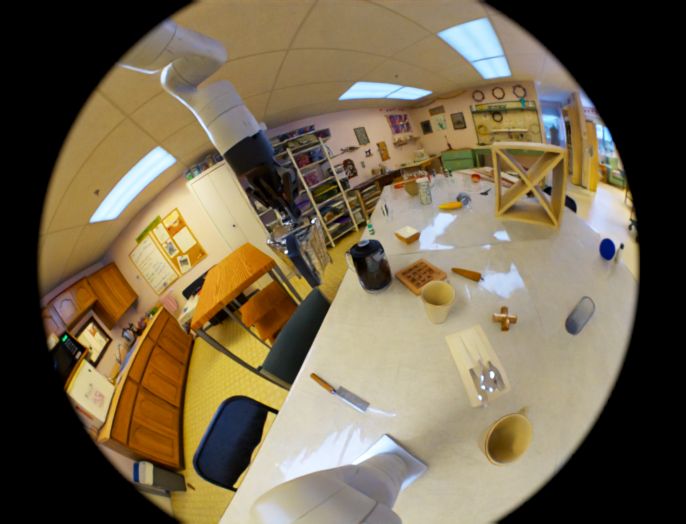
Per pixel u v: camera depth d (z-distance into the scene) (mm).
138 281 1509
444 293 411
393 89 1840
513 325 289
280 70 770
